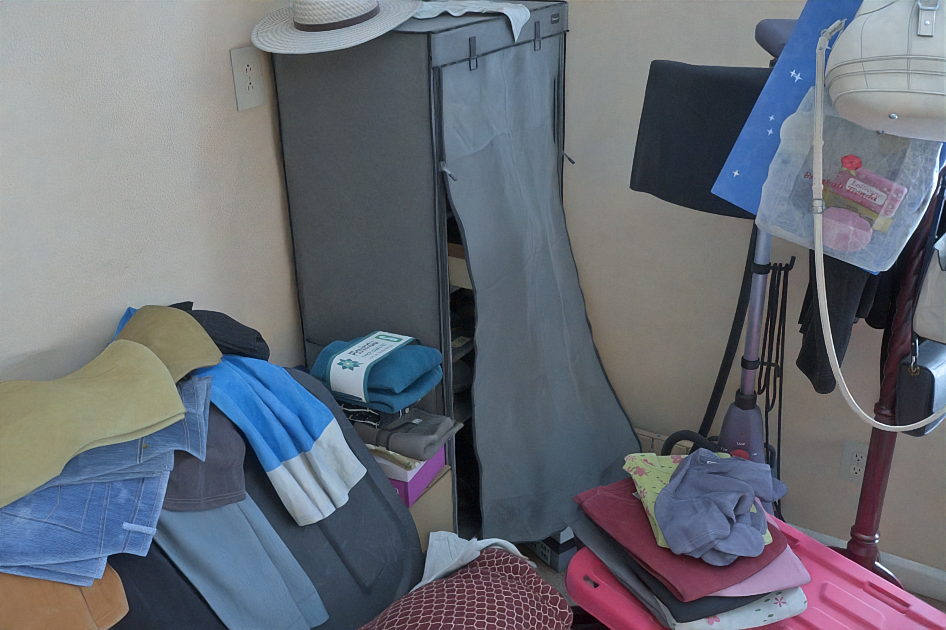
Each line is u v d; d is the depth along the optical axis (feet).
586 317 8.145
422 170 6.335
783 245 7.327
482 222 6.590
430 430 6.657
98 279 5.931
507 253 6.886
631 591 5.874
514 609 5.200
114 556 4.901
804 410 7.751
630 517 6.079
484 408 7.222
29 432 4.481
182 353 5.357
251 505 5.542
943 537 7.511
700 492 6.066
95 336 6.000
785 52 5.122
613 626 5.815
